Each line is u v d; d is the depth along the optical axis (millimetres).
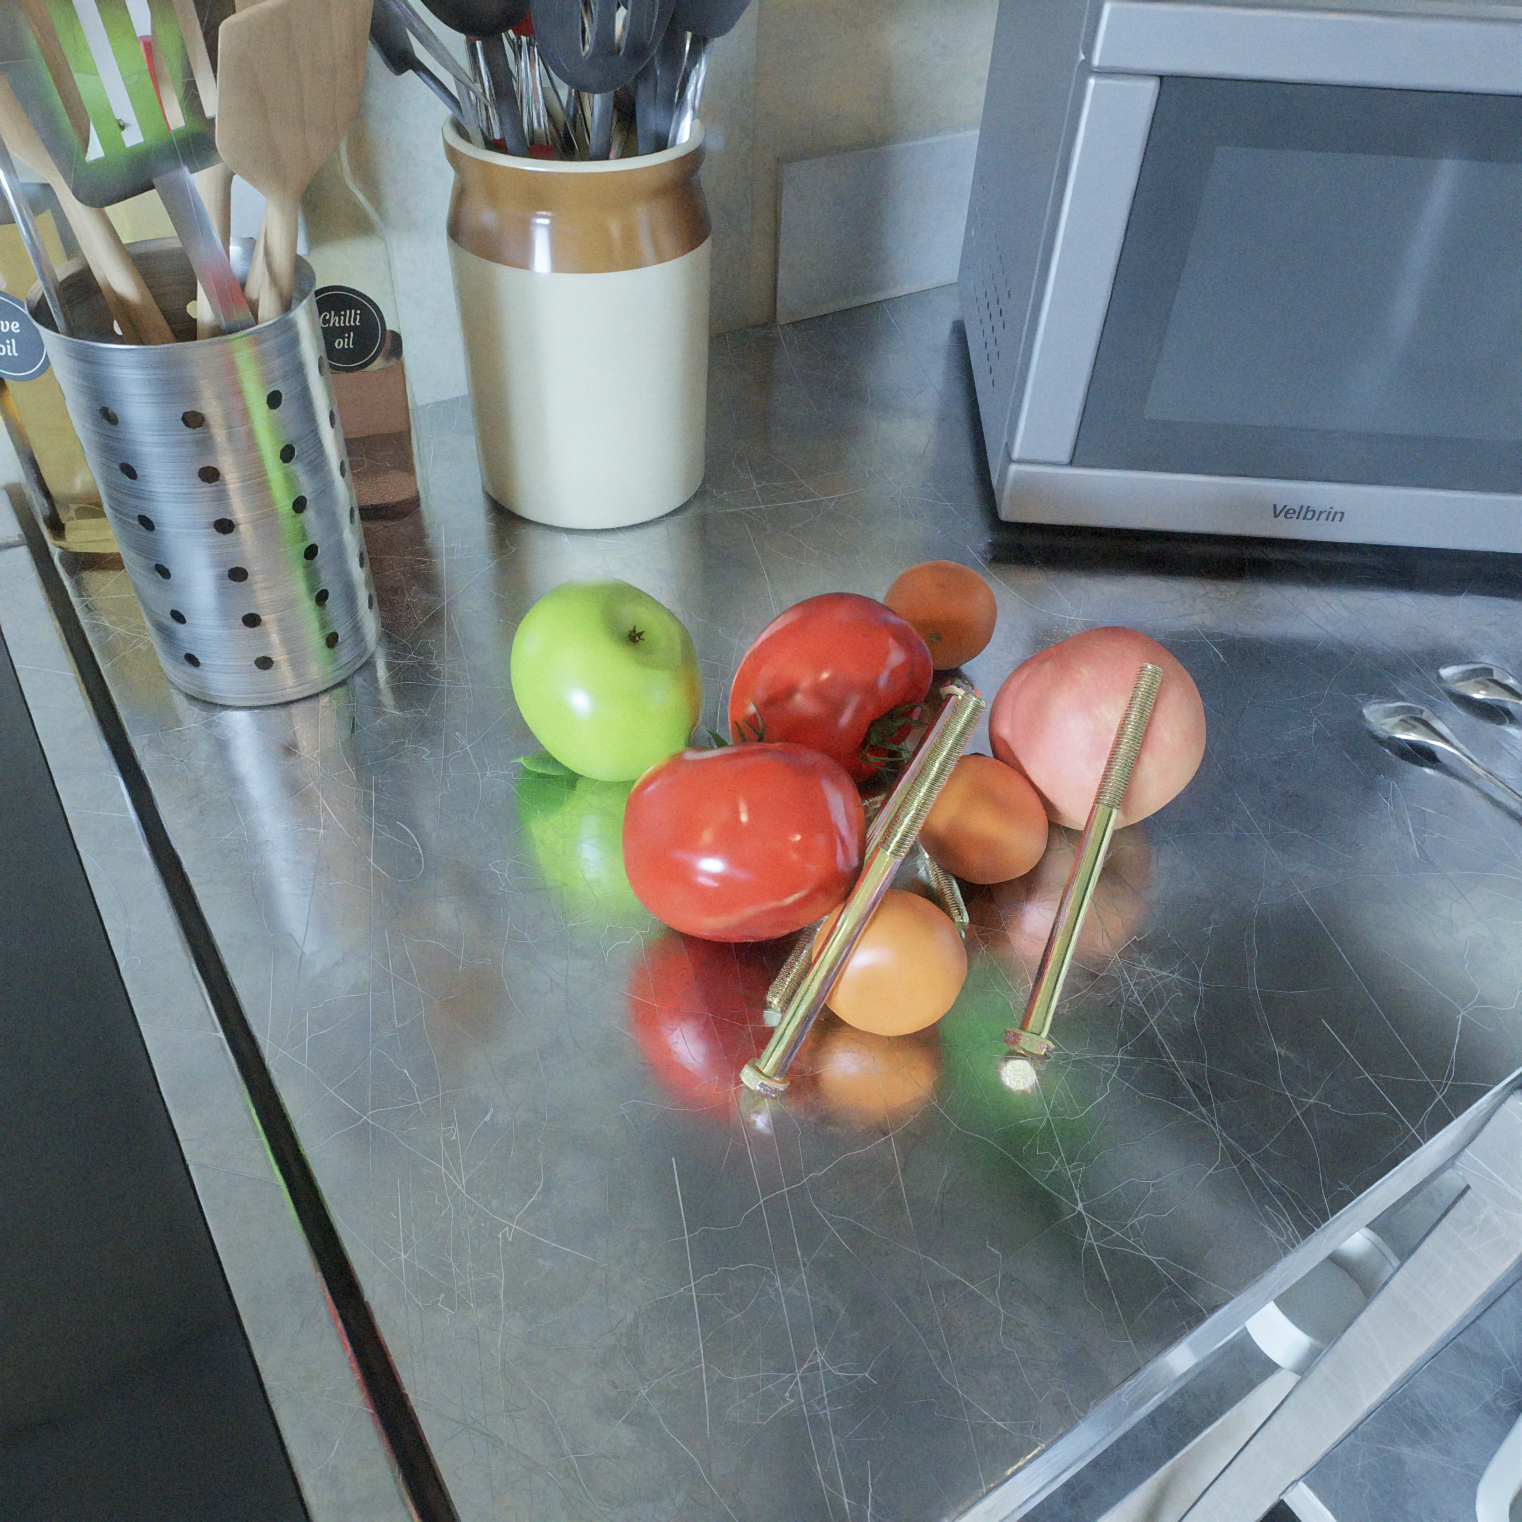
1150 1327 369
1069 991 458
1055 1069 433
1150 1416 1032
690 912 414
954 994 421
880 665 475
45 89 360
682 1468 336
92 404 459
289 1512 312
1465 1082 436
